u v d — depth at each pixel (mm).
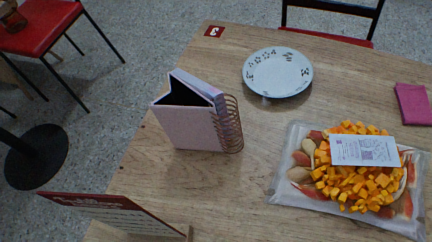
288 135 518
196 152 509
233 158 502
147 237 426
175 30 1723
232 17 1755
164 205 470
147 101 1487
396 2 1814
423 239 435
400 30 1686
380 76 574
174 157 506
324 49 608
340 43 616
